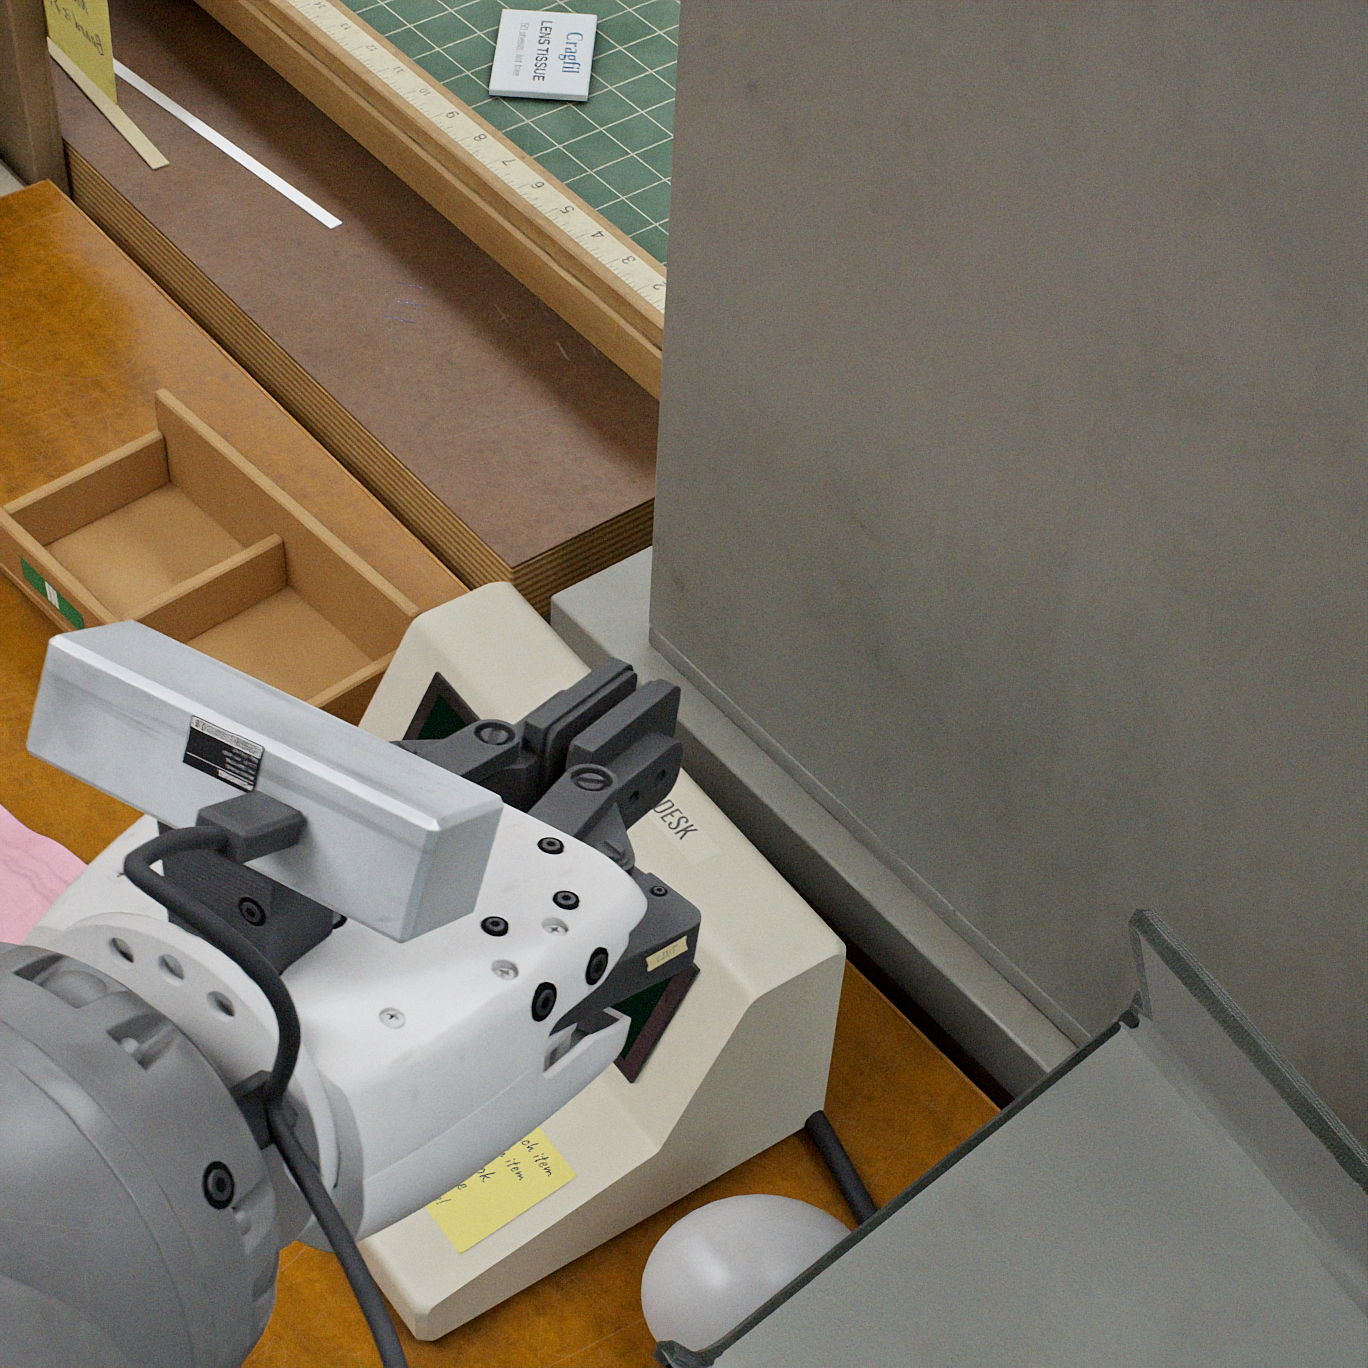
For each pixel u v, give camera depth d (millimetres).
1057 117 777
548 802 594
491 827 490
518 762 615
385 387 1233
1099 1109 750
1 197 1319
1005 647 916
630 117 1319
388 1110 505
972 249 835
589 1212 901
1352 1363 694
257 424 1212
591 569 1193
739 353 970
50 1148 439
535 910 547
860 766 1030
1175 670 846
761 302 944
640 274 1215
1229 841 863
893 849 1038
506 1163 906
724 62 898
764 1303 768
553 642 979
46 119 1334
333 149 1358
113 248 1295
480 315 1272
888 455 922
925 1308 746
